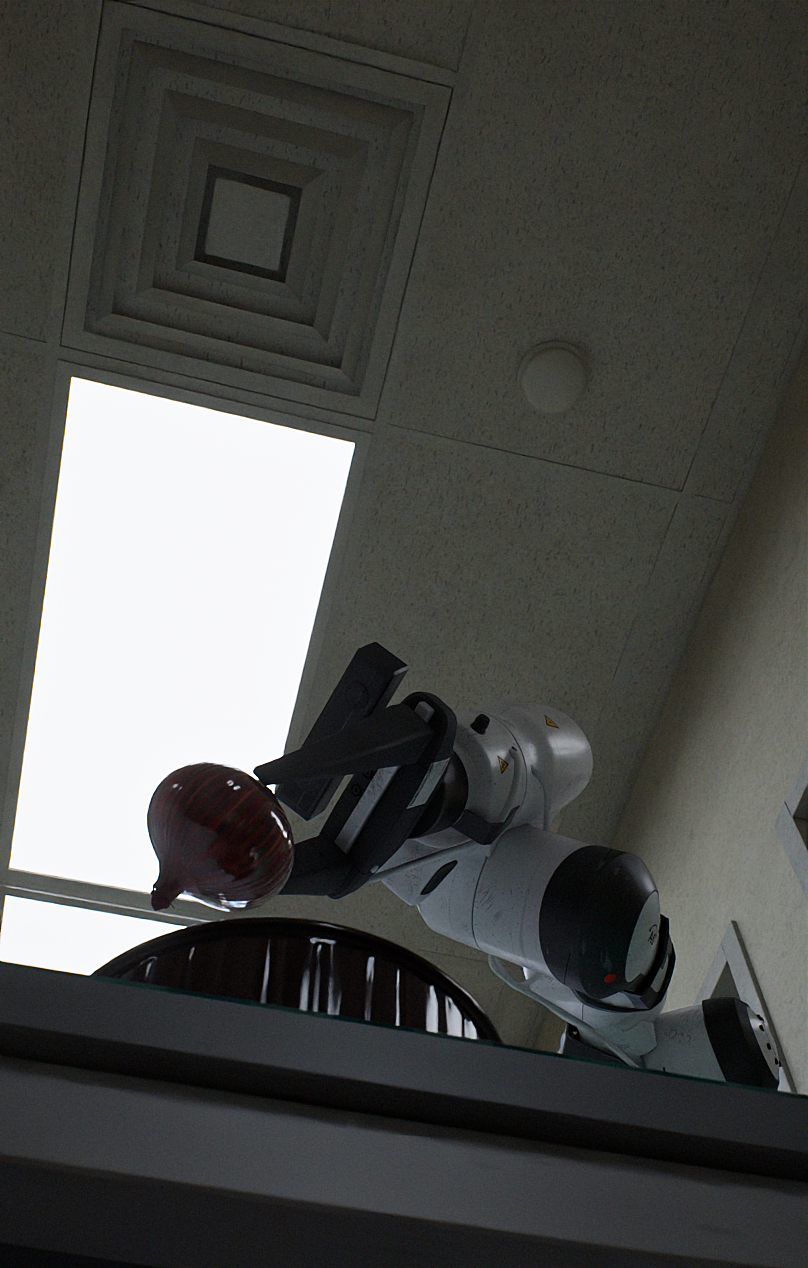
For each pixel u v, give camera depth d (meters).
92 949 2.973
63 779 2.759
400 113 2.168
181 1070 0.382
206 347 2.348
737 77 2.144
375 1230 0.362
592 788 2.793
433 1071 0.397
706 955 2.211
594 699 2.693
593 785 2.790
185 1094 0.380
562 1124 0.395
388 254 2.279
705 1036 1.159
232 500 2.471
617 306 2.316
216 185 2.189
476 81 2.142
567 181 2.216
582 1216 0.375
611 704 2.692
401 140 2.184
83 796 2.780
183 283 2.298
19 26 2.093
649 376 2.376
